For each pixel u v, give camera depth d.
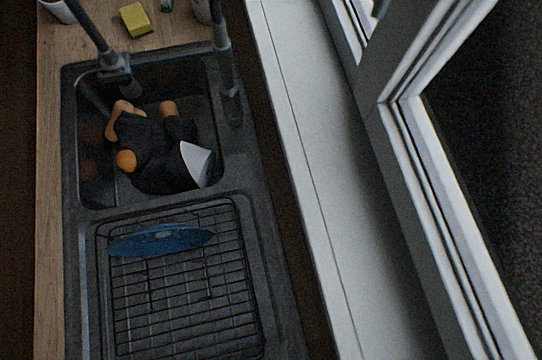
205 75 0.929
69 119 0.803
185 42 0.895
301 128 0.578
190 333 0.655
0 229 1.597
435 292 0.416
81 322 0.650
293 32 0.651
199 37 0.903
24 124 1.794
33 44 1.977
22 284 1.514
